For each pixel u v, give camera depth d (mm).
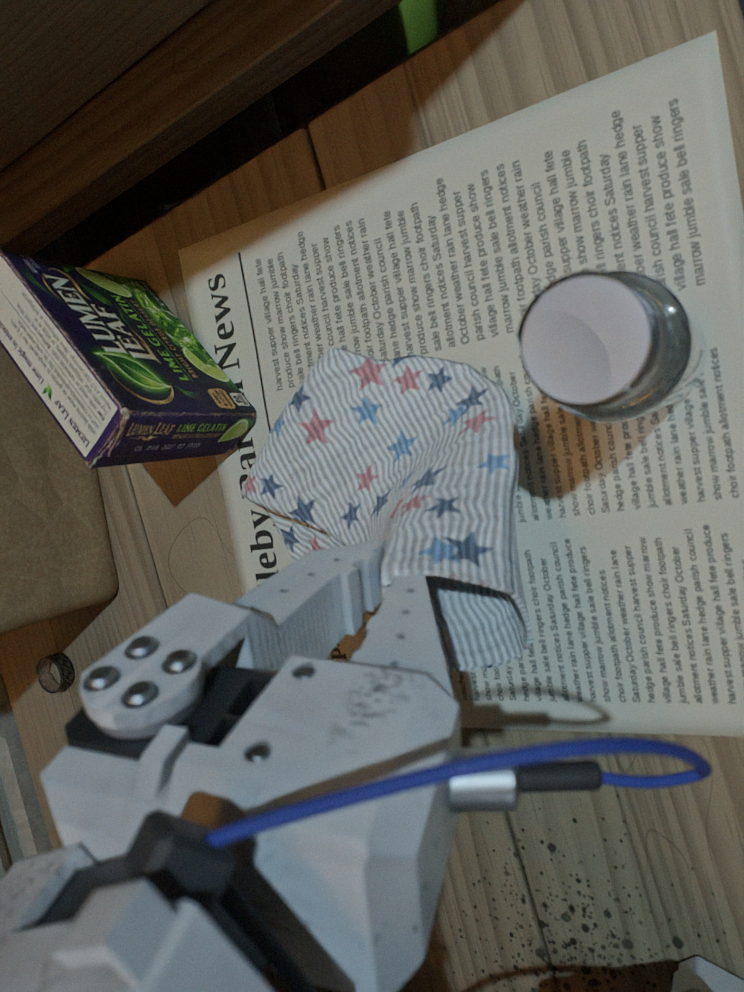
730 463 219
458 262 252
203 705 134
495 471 209
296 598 169
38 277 262
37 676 398
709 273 215
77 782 121
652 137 217
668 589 232
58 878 113
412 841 105
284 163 280
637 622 238
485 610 219
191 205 304
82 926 82
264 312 293
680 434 224
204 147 450
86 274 290
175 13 269
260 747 118
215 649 138
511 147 238
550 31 228
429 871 114
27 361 258
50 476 329
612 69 220
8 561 307
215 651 138
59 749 397
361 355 264
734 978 236
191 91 281
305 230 279
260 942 100
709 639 228
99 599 346
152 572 345
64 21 257
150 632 143
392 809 106
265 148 402
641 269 224
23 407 321
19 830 409
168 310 313
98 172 310
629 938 254
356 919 105
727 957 239
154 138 295
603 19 220
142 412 244
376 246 266
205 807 112
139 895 82
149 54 288
